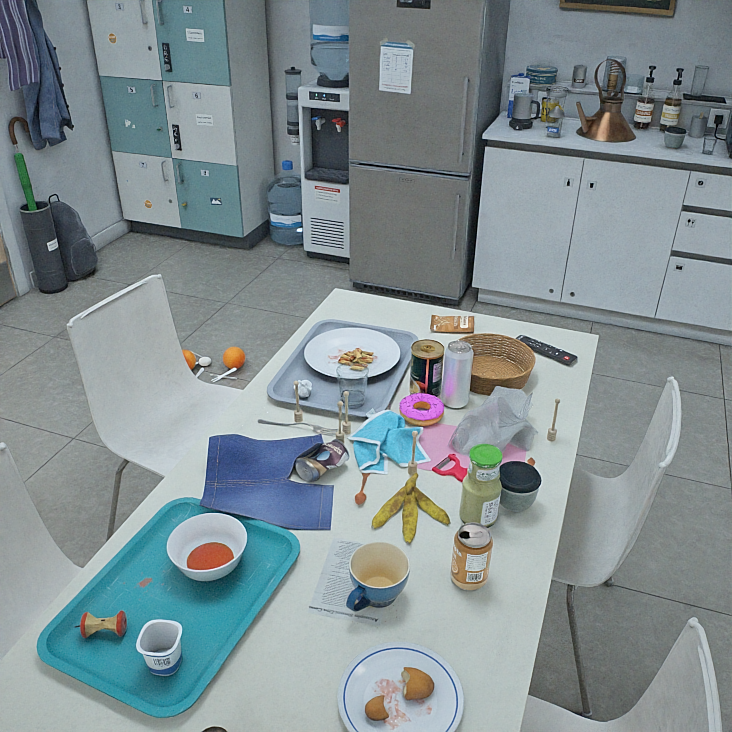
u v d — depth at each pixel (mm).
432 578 1286
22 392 3035
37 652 1119
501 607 1233
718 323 3343
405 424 1665
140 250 4281
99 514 2436
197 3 3567
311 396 1748
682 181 3083
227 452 1514
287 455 1564
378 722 1049
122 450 2060
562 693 1895
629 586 2200
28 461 2661
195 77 3779
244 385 3098
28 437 2781
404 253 3624
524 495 1376
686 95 3364
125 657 1136
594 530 1849
